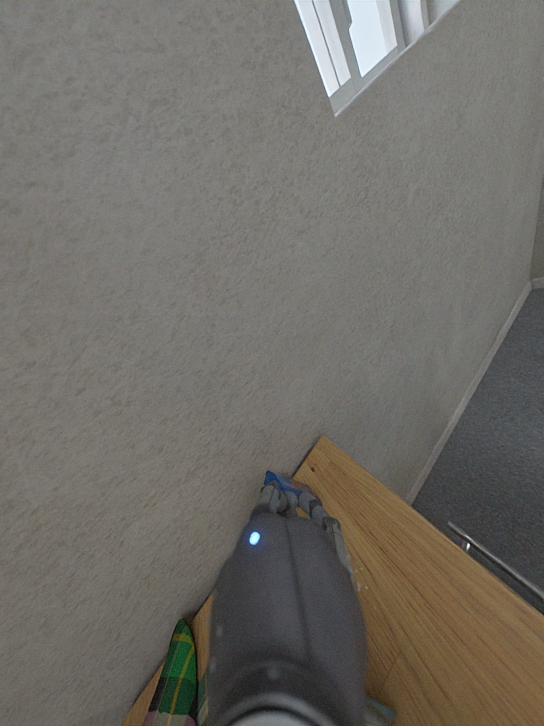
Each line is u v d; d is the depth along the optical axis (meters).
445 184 0.374
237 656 0.058
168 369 0.196
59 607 0.195
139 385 0.186
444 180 0.369
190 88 0.156
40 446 0.159
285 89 0.192
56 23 0.118
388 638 0.145
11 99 0.116
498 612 0.122
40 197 0.130
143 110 0.146
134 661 0.257
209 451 0.242
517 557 0.505
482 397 0.786
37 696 0.204
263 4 0.168
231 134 0.178
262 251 0.218
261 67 0.178
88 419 0.172
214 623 0.077
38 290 0.139
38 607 0.185
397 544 0.174
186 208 0.173
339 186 0.251
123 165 0.147
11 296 0.134
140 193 0.155
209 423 0.233
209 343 0.211
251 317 0.229
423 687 0.123
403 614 0.147
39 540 0.174
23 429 0.152
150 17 0.137
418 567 0.157
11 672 0.186
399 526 0.181
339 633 0.064
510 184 0.538
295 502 0.176
